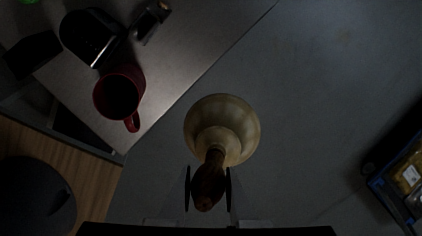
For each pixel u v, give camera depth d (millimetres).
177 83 684
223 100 372
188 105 1594
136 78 605
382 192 1491
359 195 1807
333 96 1622
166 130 1624
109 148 1366
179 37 657
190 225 1791
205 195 239
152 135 1627
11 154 747
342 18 1509
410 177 1520
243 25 657
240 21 654
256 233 157
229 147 334
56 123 1321
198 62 673
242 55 1539
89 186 782
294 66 1567
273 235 156
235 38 663
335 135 1684
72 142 771
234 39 664
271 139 1669
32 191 683
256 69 1562
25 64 524
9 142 737
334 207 1817
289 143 1681
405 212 1645
